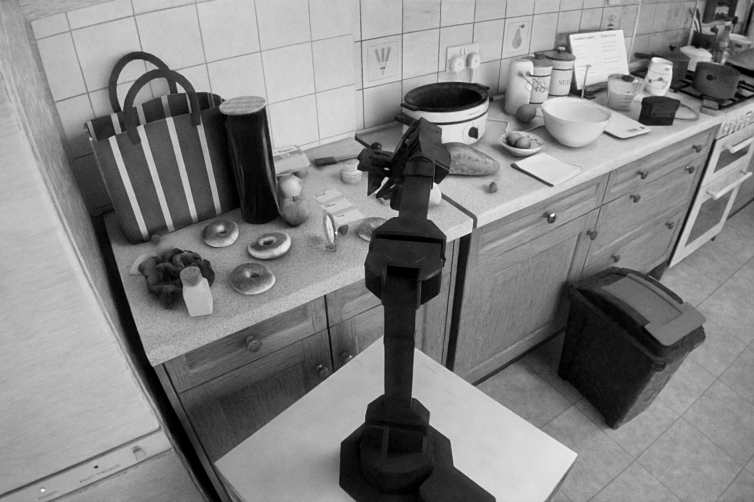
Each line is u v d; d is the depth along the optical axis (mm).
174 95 1202
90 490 913
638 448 1647
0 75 504
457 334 1506
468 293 1416
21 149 558
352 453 881
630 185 1643
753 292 2259
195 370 1037
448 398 983
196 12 1161
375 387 1011
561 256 1619
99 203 1274
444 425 933
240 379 1120
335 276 1057
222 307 987
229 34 1236
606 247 1788
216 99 1206
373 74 1537
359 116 1592
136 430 900
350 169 1345
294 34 1331
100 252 1163
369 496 813
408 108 1428
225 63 1271
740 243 2590
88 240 953
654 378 1501
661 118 1651
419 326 1411
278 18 1283
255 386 1169
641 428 1712
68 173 1011
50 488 855
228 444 1218
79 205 1026
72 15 1007
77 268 682
